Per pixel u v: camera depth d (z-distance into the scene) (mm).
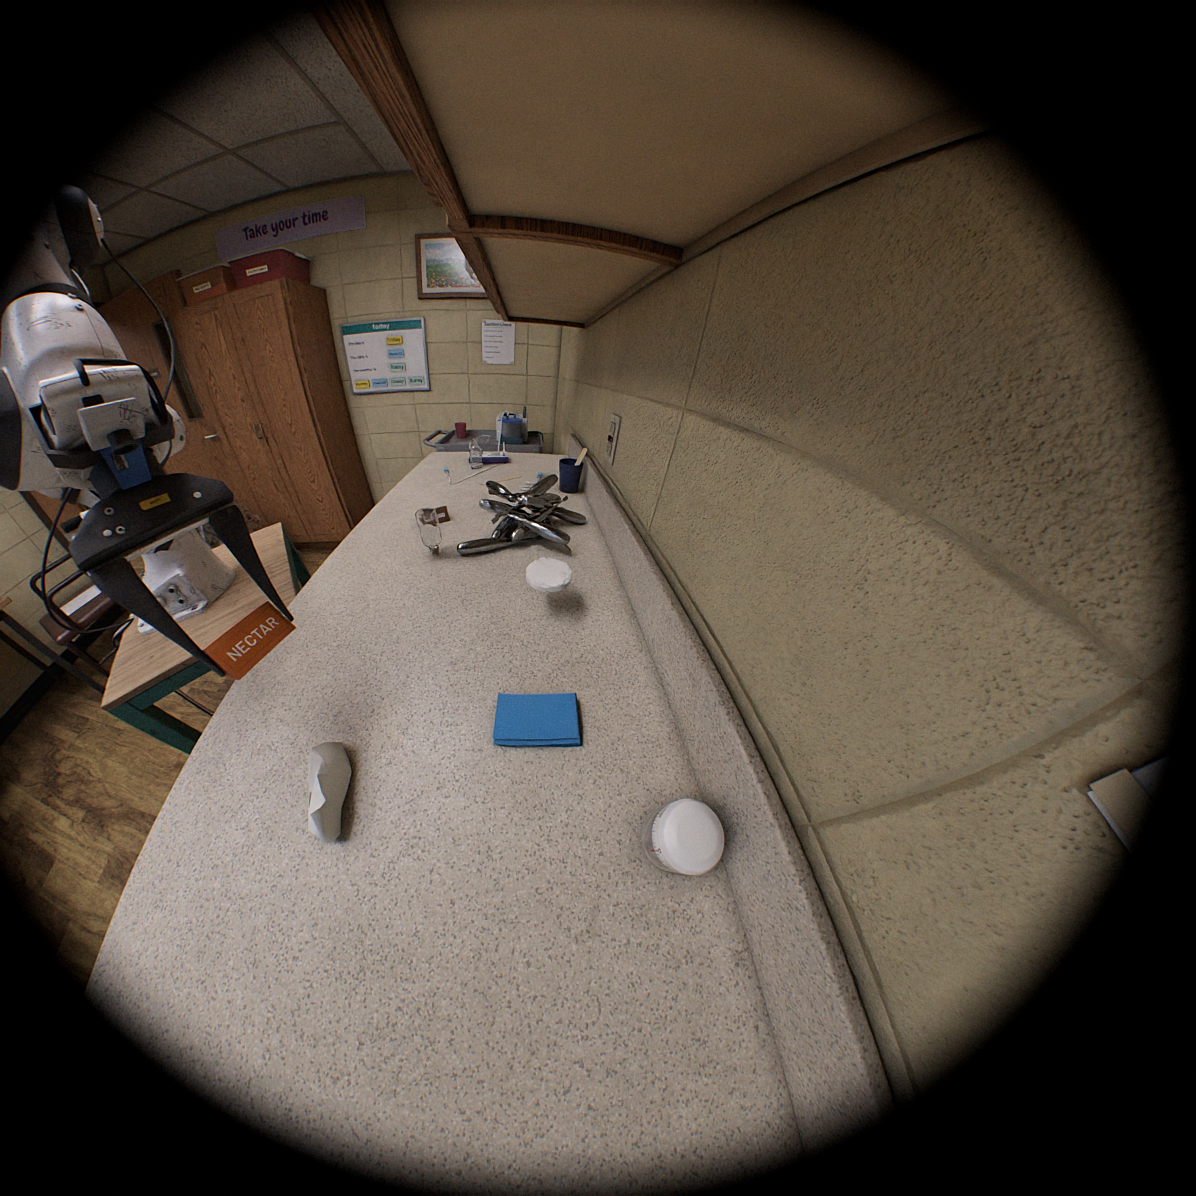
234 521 178
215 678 973
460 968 122
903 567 106
